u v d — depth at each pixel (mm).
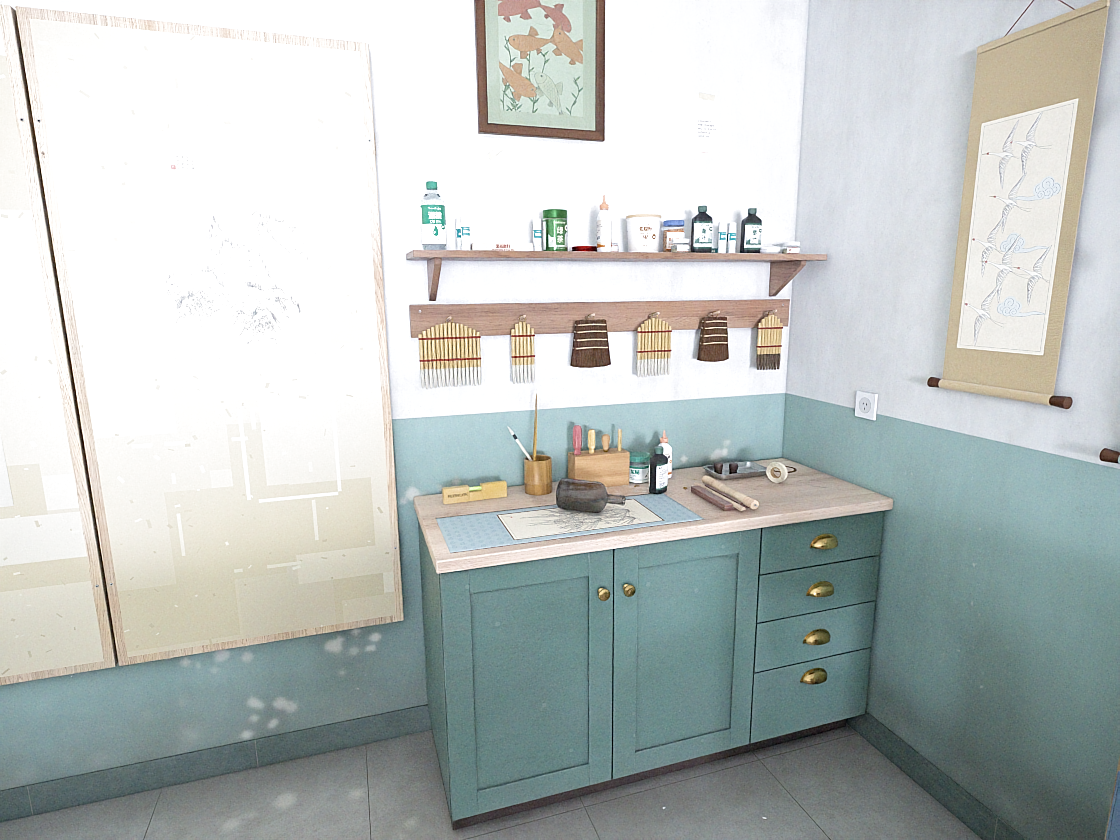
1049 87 1476
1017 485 1629
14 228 1593
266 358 1823
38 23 1536
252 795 1968
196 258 1725
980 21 1637
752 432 2455
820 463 2311
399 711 2202
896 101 1896
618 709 1852
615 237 2143
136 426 1755
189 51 1638
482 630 1680
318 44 1725
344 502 1967
